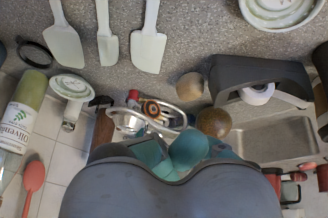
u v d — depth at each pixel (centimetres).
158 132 41.3
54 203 41.8
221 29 25.7
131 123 36.5
